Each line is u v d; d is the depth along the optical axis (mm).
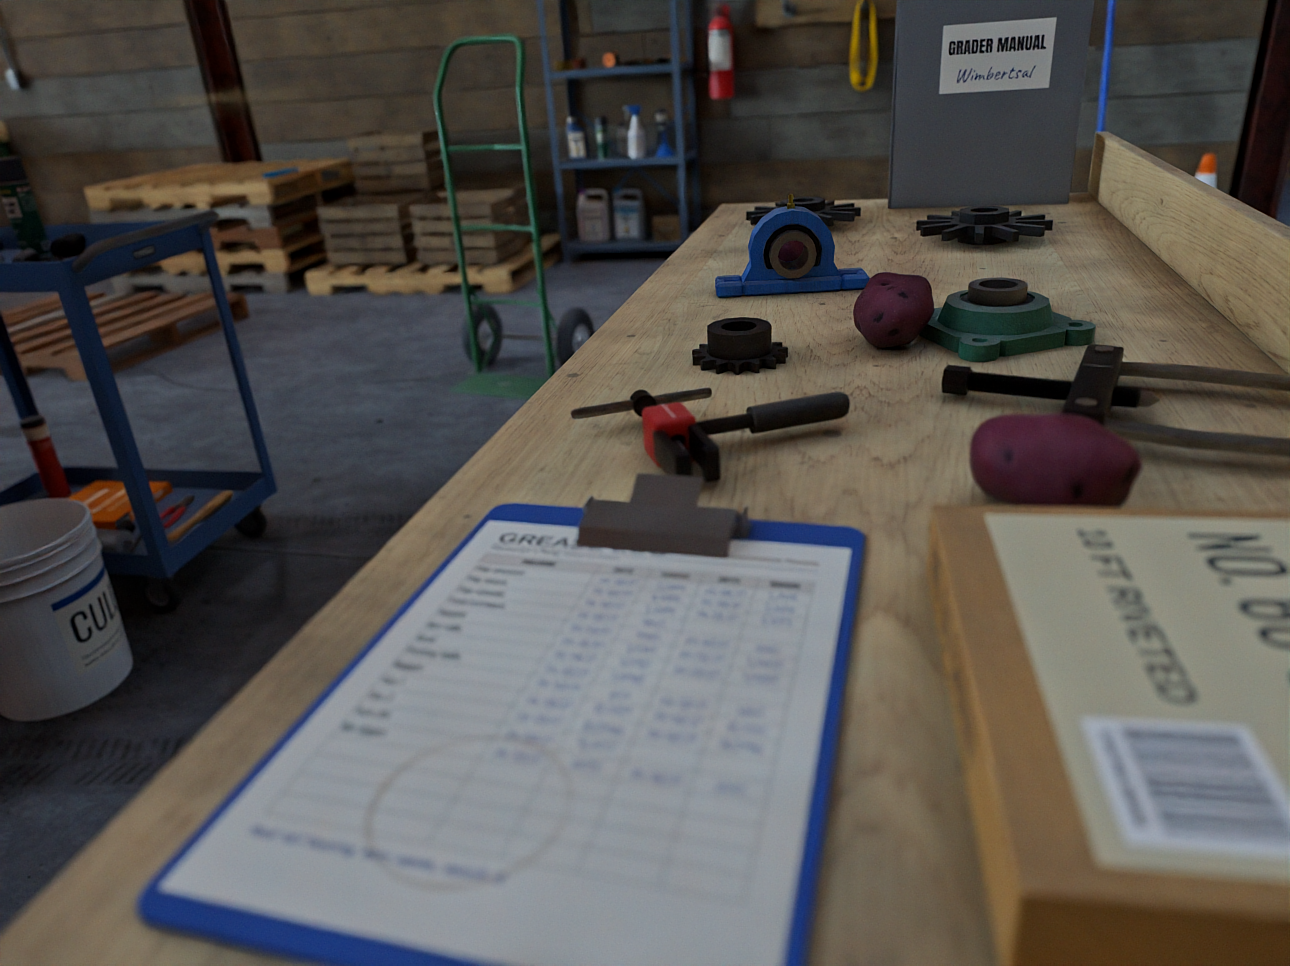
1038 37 1304
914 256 1144
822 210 1336
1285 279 715
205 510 2369
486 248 5365
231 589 2319
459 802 354
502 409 3357
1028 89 1335
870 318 804
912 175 1422
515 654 438
